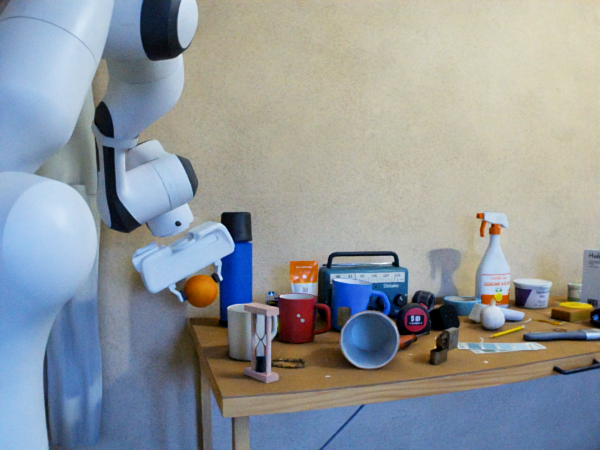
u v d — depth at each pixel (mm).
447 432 1555
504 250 1577
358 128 1427
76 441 1200
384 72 1441
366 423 1477
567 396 1689
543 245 1620
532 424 1651
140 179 886
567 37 1621
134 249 1283
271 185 1369
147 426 1308
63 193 371
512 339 1086
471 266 1546
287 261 1390
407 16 1454
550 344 1033
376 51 1432
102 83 1241
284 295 1127
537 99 1591
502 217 1419
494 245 1416
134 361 1293
